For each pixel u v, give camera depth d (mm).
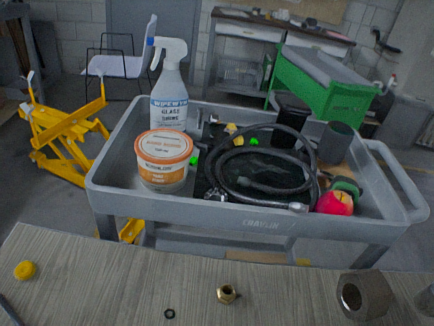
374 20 2312
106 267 415
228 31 2102
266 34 2094
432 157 2565
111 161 615
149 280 411
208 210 505
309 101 1627
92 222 1421
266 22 2004
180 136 586
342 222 513
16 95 1948
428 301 394
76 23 2523
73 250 427
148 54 1865
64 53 2738
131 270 419
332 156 712
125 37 2633
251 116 823
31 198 1471
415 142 2567
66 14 2460
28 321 327
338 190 553
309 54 1980
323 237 546
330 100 1465
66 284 380
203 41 2620
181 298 396
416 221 565
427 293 399
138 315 365
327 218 508
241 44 2615
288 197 620
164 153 533
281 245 1246
